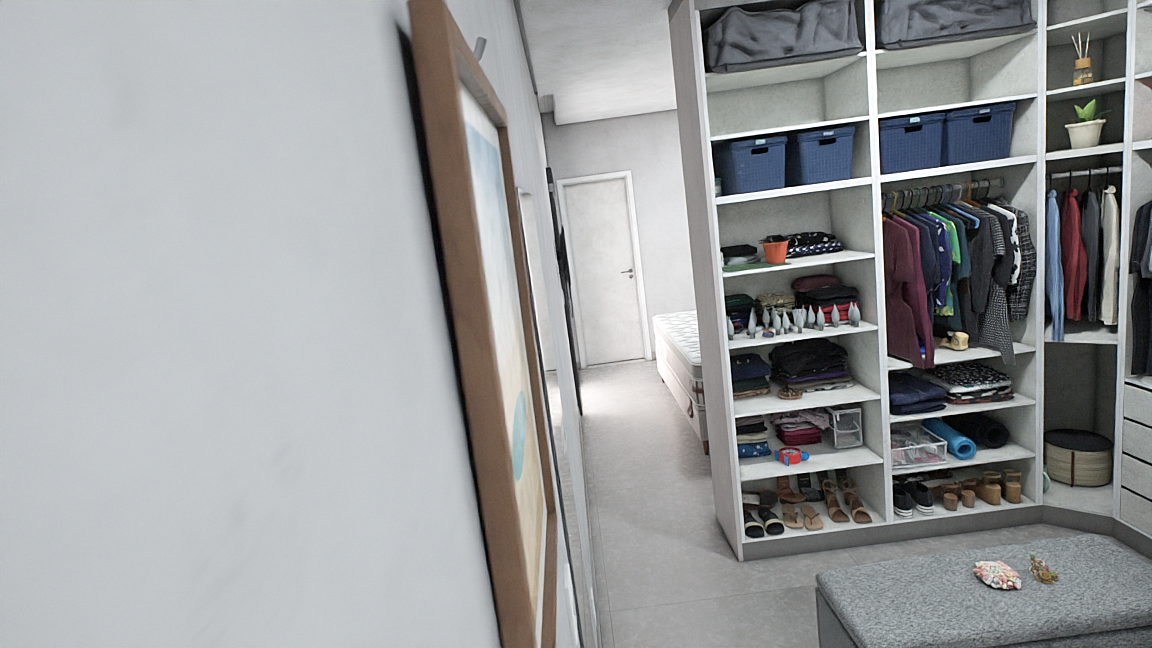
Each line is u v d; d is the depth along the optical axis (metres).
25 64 0.100
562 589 1.060
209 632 0.127
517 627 0.429
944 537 3.015
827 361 3.089
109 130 0.117
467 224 0.379
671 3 2.899
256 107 0.178
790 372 3.074
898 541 3.030
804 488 3.317
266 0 0.194
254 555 0.147
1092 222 2.705
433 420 0.333
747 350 3.304
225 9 0.167
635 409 5.459
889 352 3.003
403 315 0.301
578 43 3.416
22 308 0.094
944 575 2.077
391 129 0.326
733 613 2.679
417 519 0.280
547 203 4.115
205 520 0.130
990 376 2.975
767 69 2.644
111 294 0.112
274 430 0.164
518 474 0.565
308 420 0.184
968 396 2.965
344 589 0.194
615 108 5.946
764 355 3.310
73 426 0.100
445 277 0.416
